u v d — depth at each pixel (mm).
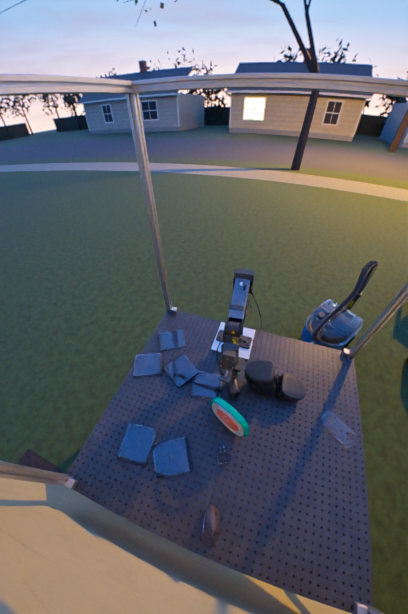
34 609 263
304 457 774
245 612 521
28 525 490
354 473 726
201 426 864
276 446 805
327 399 927
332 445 797
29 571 336
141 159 721
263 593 710
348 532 611
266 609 583
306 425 855
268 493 700
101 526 738
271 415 889
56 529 547
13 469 491
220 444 816
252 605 580
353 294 1338
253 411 906
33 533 467
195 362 1074
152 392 967
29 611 255
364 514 646
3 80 298
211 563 850
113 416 890
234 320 815
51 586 327
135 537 789
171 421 878
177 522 648
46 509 643
